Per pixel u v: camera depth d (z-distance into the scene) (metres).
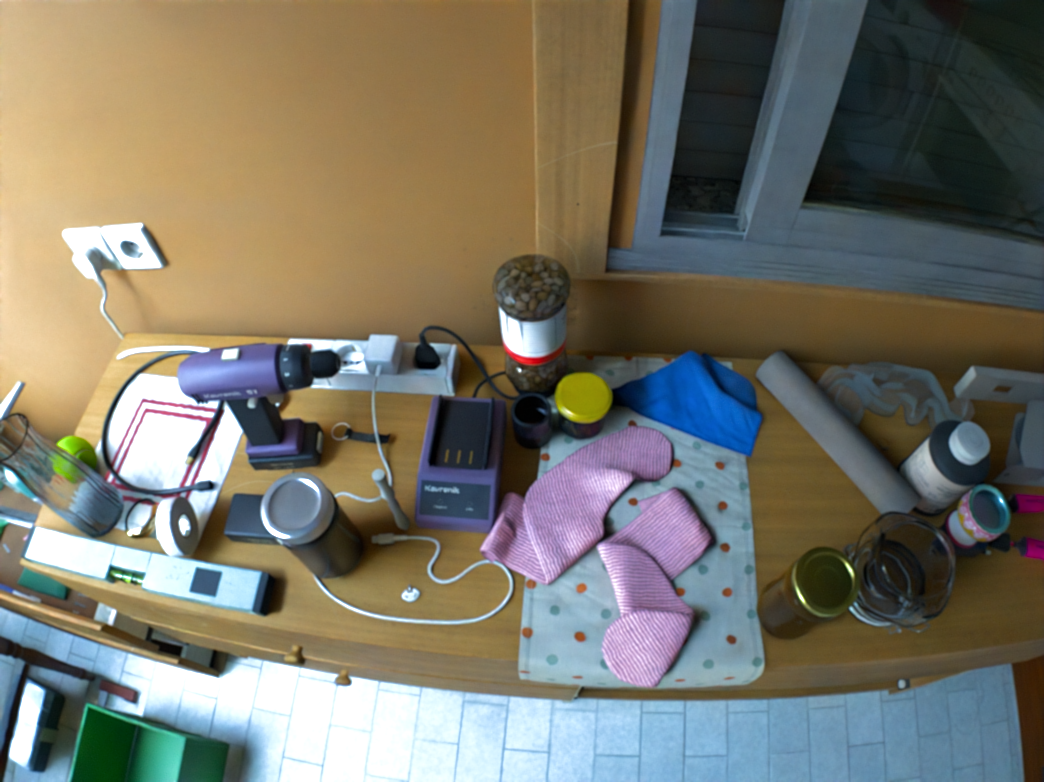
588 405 0.696
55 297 0.874
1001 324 0.718
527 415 0.752
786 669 0.580
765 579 0.622
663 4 0.455
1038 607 0.553
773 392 0.747
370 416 0.775
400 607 0.625
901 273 0.671
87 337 0.967
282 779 1.107
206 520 0.689
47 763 1.067
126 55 0.515
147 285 0.833
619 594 0.609
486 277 0.770
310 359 0.595
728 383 0.767
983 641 0.543
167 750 1.120
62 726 1.133
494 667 0.664
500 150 0.608
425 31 0.501
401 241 0.729
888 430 0.725
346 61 0.530
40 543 0.644
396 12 0.486
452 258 0.747
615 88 0.522
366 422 0.770
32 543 0.643
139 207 0.700
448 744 1.162
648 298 0.772
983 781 0.966
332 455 0.742
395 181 0.652
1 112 0.560
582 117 0.552
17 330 0.970
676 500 0.668
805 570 0.507
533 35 0.487
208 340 0.869
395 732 1.178
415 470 0.726
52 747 1.095
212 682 1.236
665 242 0.686
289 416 0.780
